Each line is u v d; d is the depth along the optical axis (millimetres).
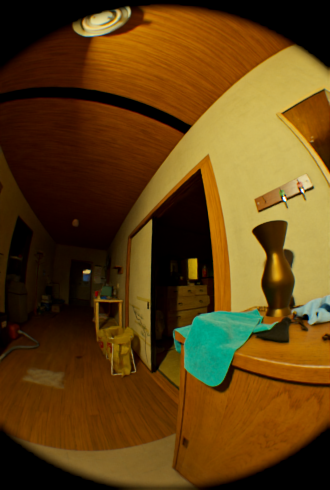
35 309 2370
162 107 850
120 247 3066
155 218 1685
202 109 842
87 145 1178
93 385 823
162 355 1649
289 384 74
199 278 3427
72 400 534
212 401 160
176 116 941
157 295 2875
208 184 817
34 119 624
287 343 128
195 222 3230
